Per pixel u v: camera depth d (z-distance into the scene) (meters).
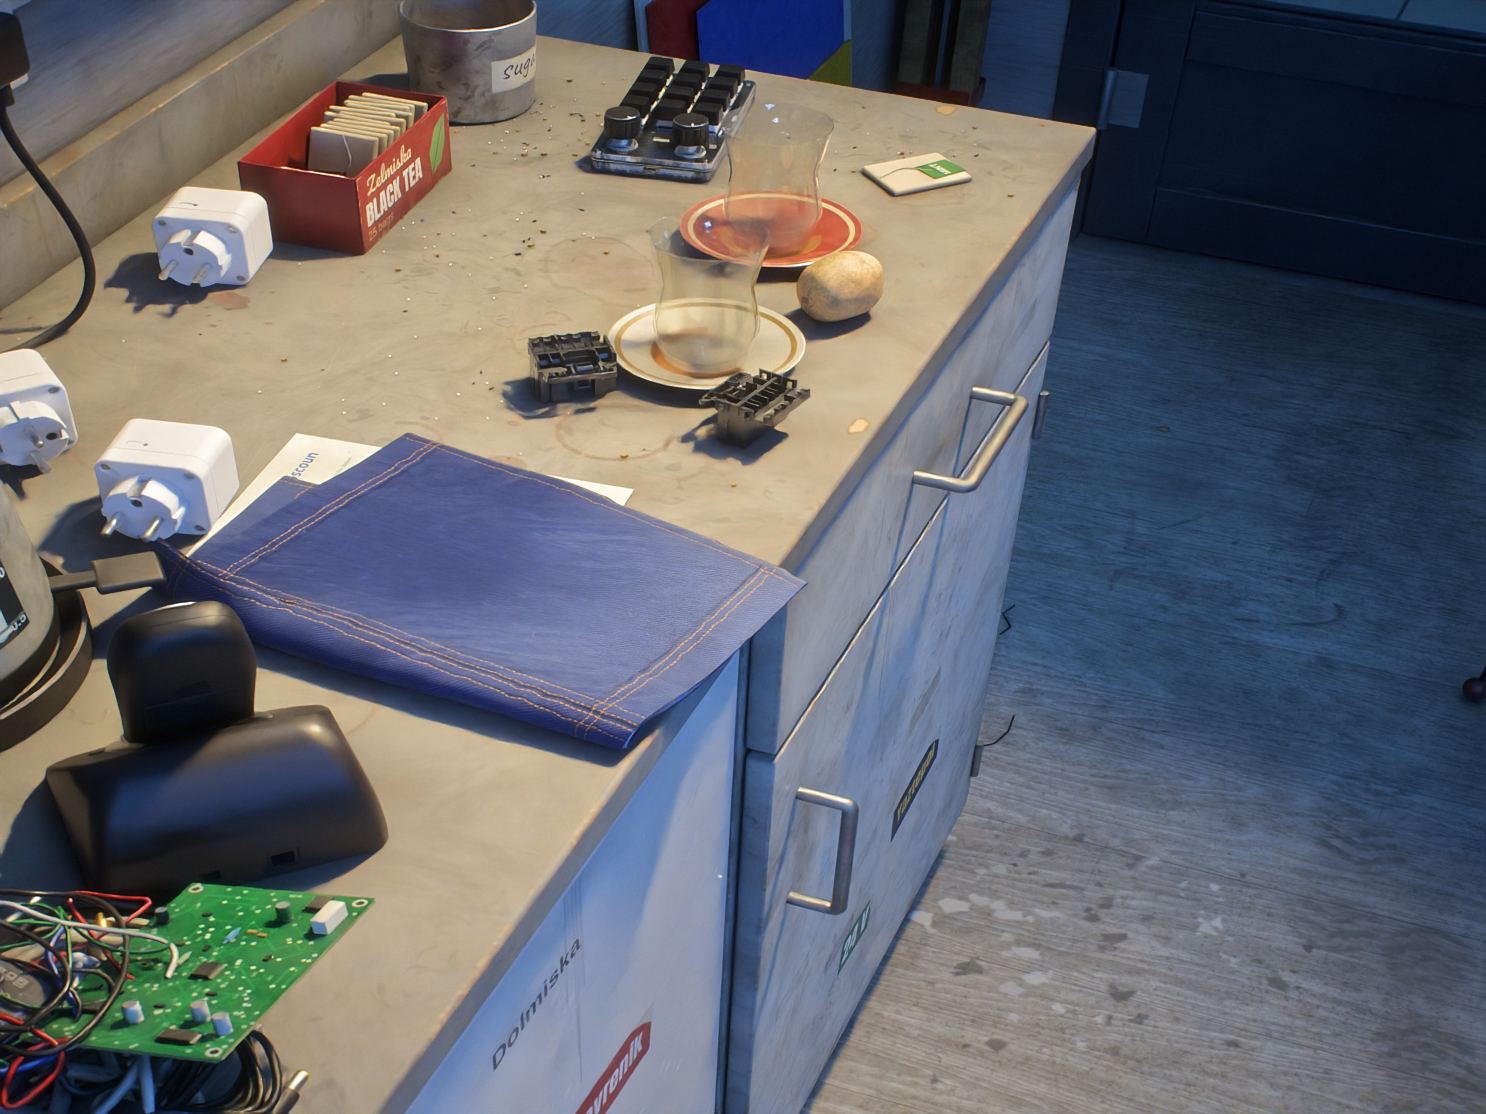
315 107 1.369
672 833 1.133
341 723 0.981
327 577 1.056
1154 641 2.345
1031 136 1.475
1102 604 2.395
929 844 1.897
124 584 0.999
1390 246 2.909
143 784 0.860
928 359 1.244
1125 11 2.797
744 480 1.141
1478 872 2.076
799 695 1.237
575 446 1.163
